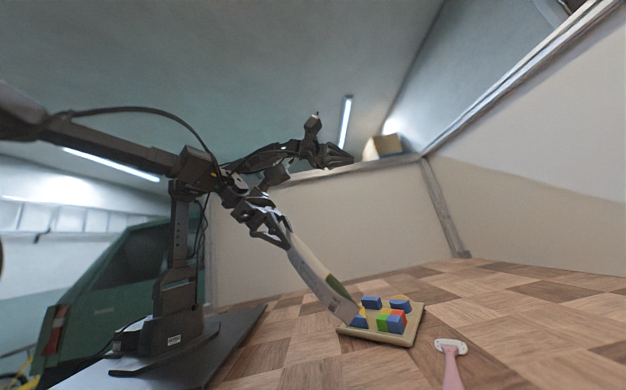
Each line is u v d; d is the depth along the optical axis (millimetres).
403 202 1025
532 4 899
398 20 1446
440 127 1660
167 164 303
